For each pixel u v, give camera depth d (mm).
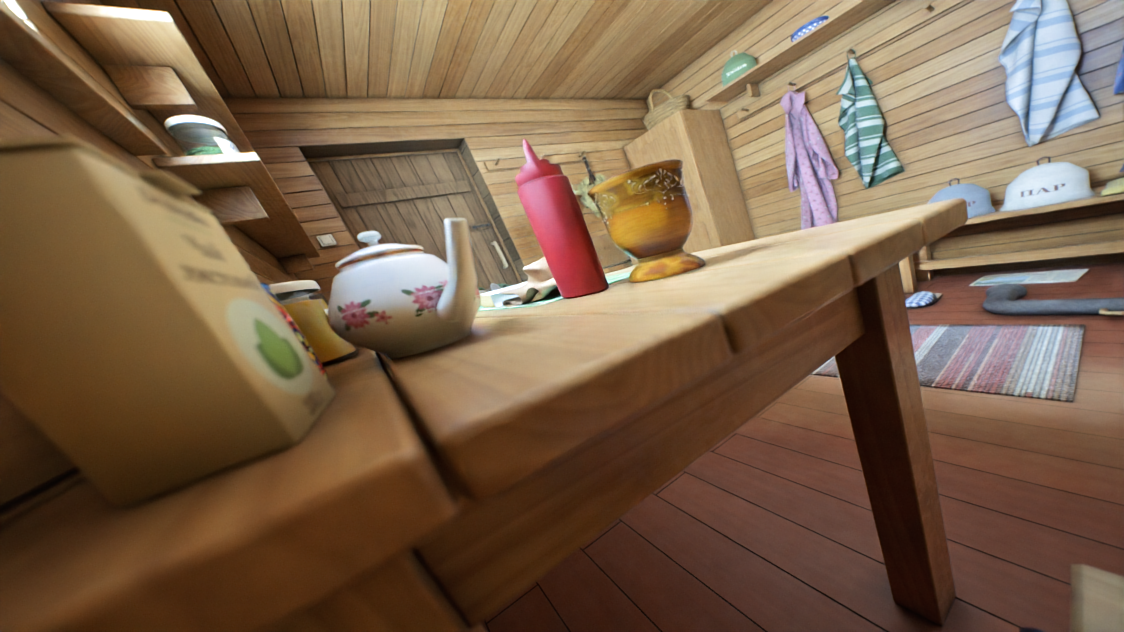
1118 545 508
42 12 499
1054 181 1325
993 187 1658
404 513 88
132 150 496
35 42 315
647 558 693
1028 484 635
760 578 597
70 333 95
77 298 95
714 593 593
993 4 1429
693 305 172
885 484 433
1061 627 440
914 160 1815
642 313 185
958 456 735
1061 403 803
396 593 130
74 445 97
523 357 158
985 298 1492
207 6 1138
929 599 464
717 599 582
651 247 324
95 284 96
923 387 999
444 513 94
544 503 177
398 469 88
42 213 91
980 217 1480
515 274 2445
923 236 279
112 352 98
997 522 584
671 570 655
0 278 89
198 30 1211
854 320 352
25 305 91
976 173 1678
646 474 213
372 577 126
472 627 161
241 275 152
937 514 450
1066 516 565
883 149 1857
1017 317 1255
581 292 355
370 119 1842
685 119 2246
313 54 1450
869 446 426
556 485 181
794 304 180
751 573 610
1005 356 1033
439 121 2016
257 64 1424
